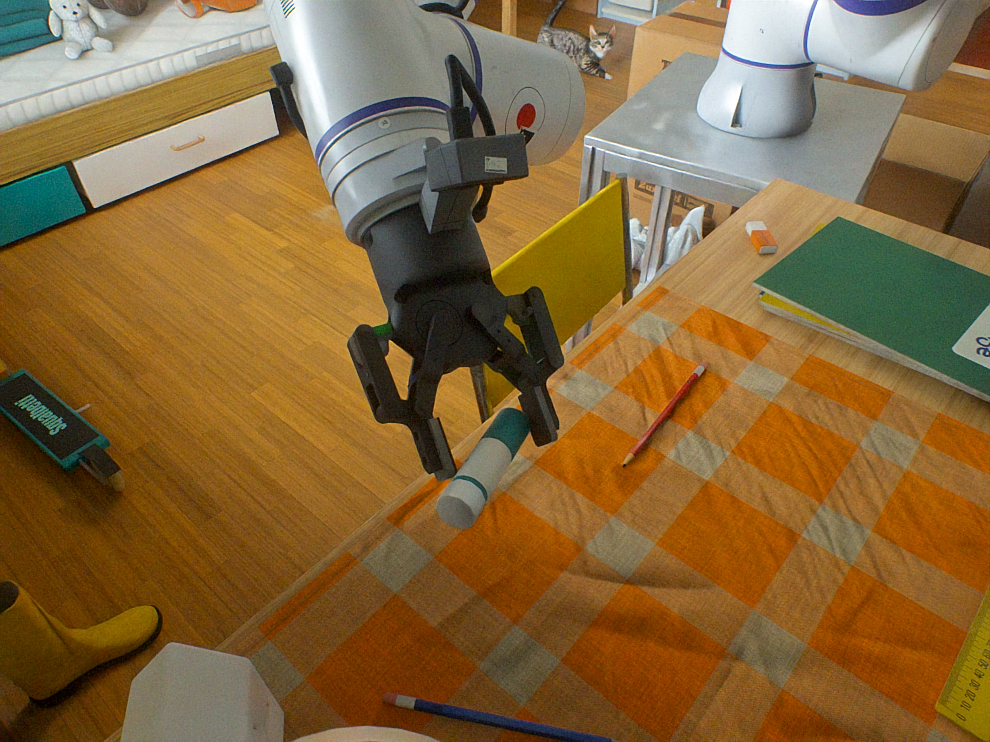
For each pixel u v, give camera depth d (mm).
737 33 1120
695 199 2111
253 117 2635
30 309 1989
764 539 585
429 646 519
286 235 2267
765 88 1137
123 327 1930
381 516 604
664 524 597
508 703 489
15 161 2105
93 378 1782
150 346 1872
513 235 2264
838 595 548
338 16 436
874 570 564
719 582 557
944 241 915
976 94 3084
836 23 988
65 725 1172
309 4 441
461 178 357
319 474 1556
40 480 1546
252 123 2643
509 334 455
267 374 1791
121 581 1366
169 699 374
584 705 488
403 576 561
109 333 1911
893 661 510
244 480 1544
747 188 1089
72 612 1319
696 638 523
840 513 604
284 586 1357
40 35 2331
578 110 583
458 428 1655
